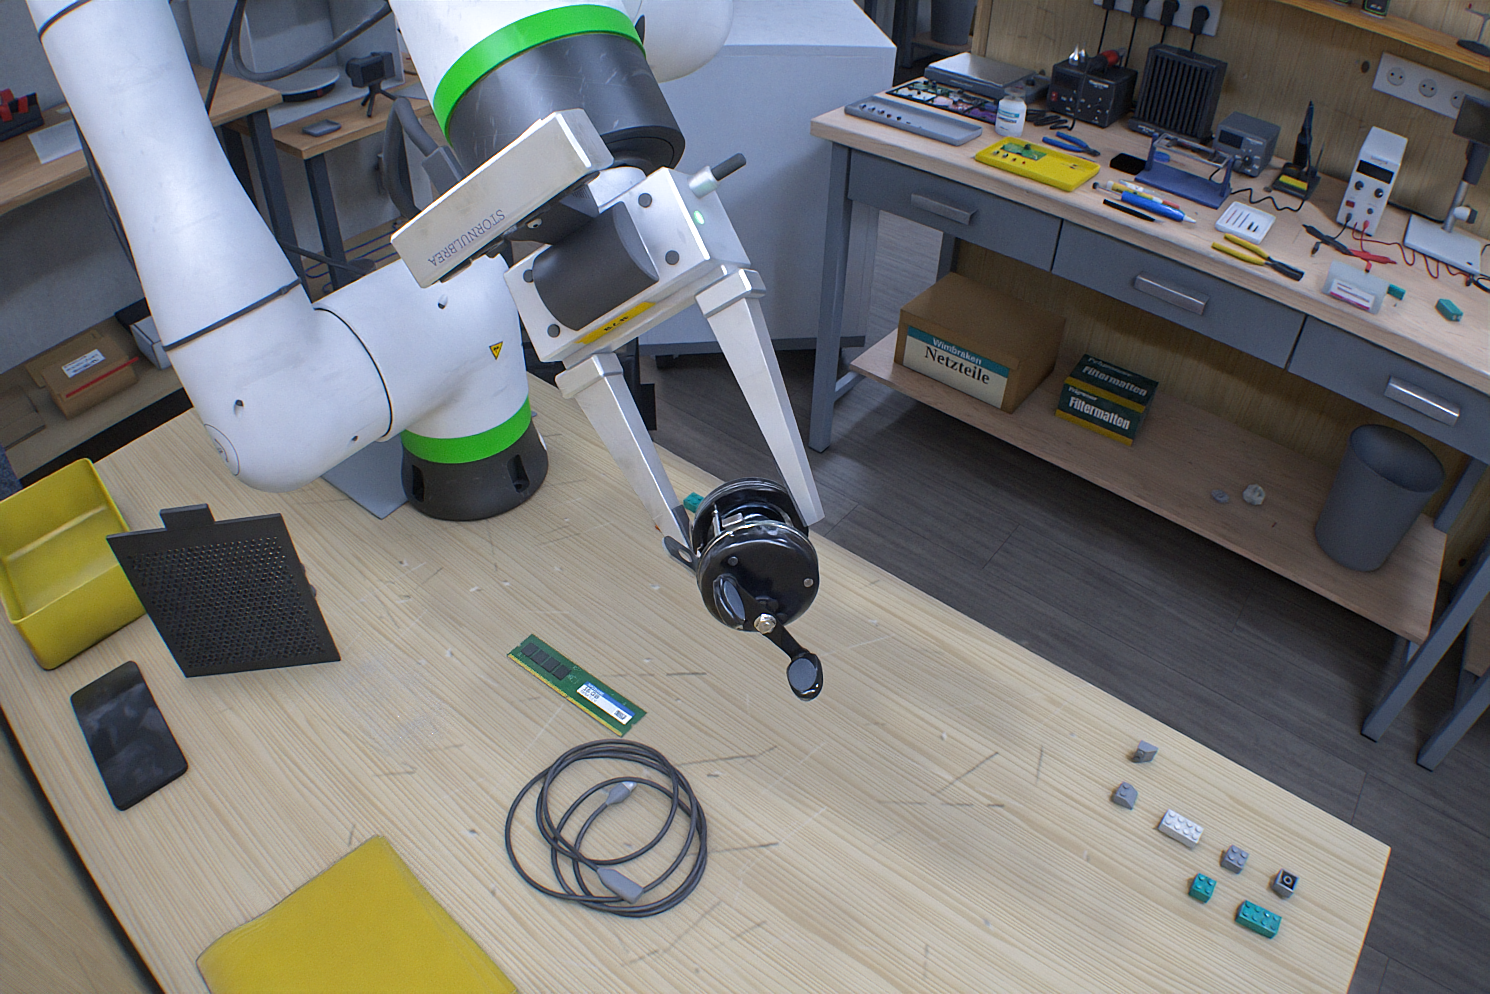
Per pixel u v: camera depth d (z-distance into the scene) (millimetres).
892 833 674
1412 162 1705
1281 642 1938
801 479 403
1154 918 618
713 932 610
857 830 675
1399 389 1347
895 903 630
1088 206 1565
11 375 2035
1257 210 1599
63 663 736
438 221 342
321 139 2018
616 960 590
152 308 638
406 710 736
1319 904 619
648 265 385
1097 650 1916
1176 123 1851
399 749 707
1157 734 745
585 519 919
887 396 2581
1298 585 2074
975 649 812
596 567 871
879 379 2342
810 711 757
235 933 561
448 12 375
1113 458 2128
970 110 1890
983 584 2054
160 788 654
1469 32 1494
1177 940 604
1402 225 1657
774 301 2456
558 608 830
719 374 2629
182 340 634
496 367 834
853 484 2294
